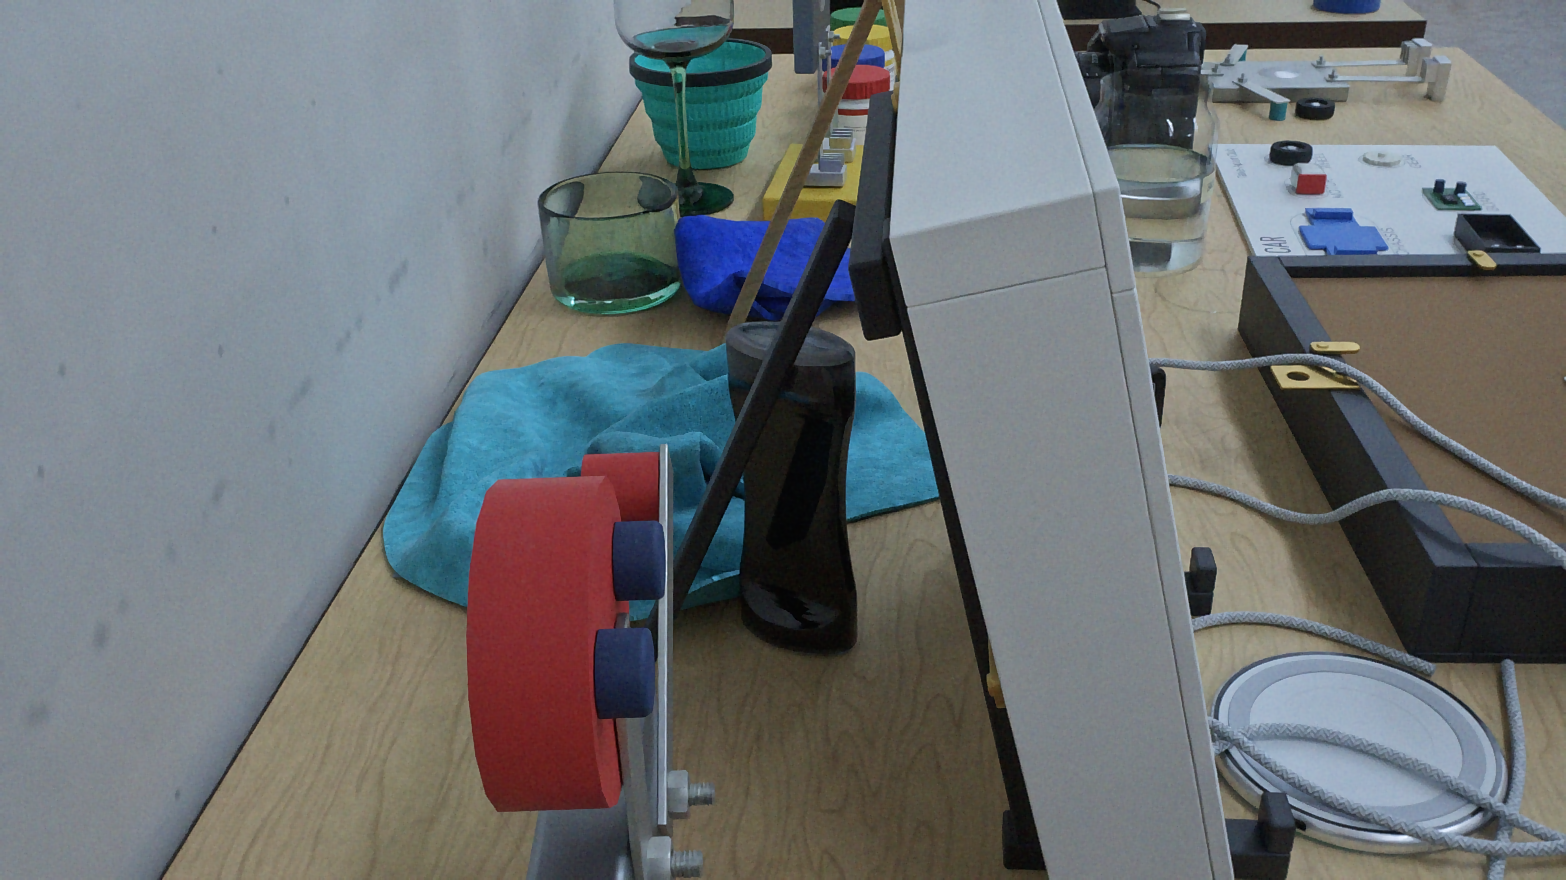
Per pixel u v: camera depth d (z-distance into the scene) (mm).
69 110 430
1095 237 276
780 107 1213
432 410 754
